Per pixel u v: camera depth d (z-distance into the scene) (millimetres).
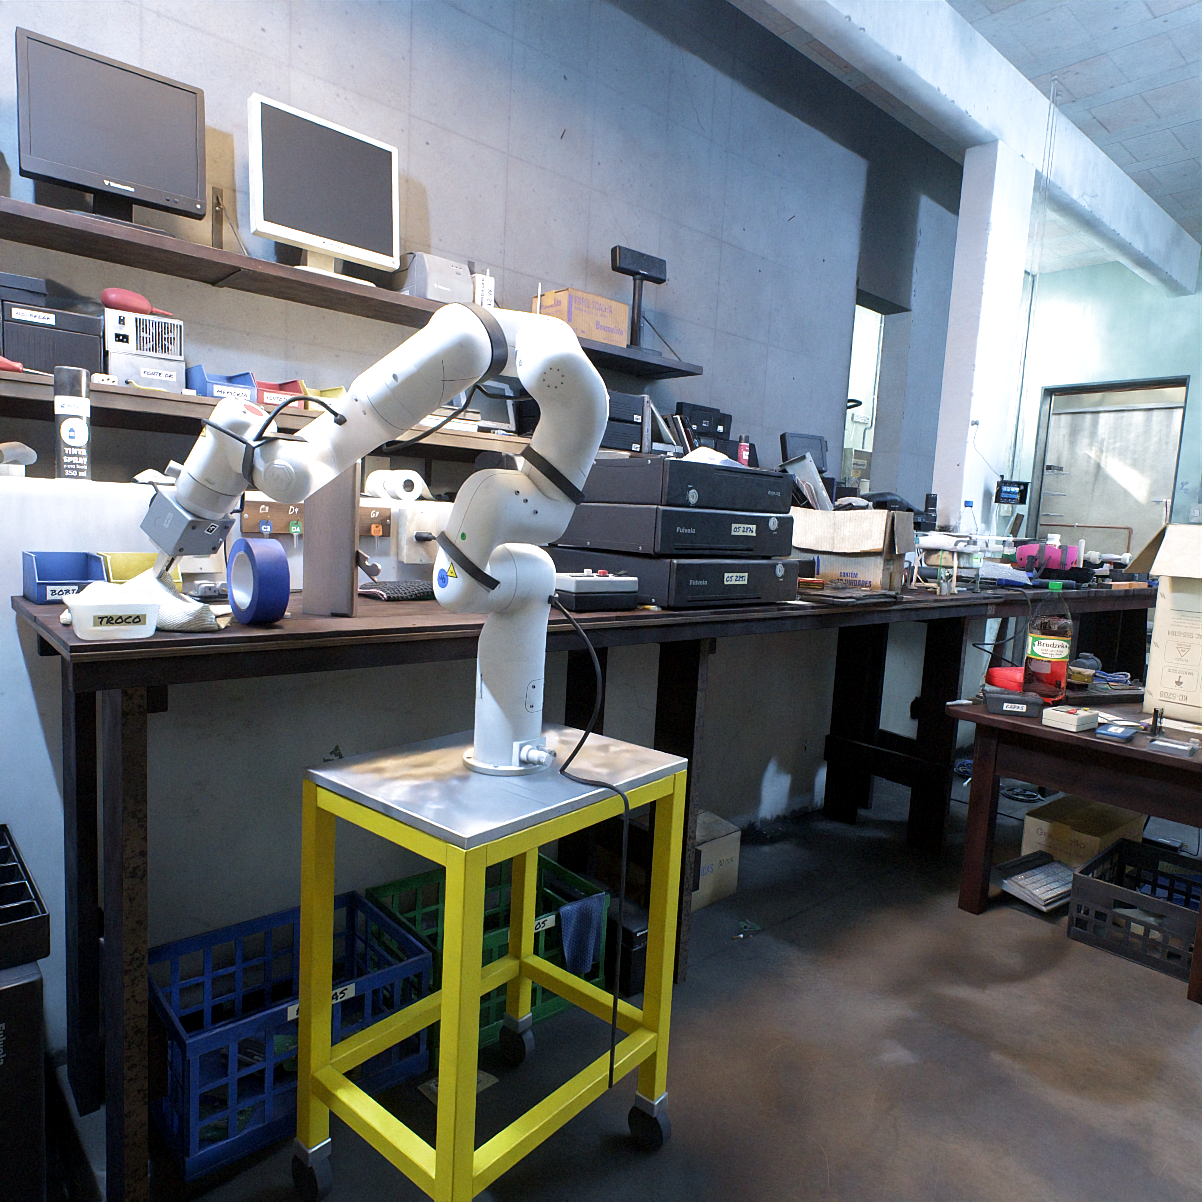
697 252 3075
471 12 2364
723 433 3155
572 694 2006
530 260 2594
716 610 1638
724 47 3043
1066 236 5173
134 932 1037
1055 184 3738
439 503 1778
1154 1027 1712
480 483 1014
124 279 1880
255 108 1896
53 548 1325
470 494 1021
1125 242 4405
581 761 1204
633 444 2609
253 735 1572
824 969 1864
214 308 2010
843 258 3682
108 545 1376
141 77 1748
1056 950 2010
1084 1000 1798
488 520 1008
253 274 1890
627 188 2818
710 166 3067
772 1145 1327
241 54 1985
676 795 1233
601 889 1715
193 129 1813
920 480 4365
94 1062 1312
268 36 2019
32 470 1808
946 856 2558
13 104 1715
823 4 2543
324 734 1666
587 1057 1517
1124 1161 1336
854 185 3672
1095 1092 1499
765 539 1757
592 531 1709
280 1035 1409
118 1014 1063
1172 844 2680
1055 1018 1724
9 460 708
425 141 2318
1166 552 2102
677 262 3014
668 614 1543
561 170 2631
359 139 2074
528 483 1040
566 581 1475
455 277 2200
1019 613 2828
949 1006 1746
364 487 2279
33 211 1582
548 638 1364
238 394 1810
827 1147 1329
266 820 1608
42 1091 1002
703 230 3083
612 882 2077
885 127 3776
